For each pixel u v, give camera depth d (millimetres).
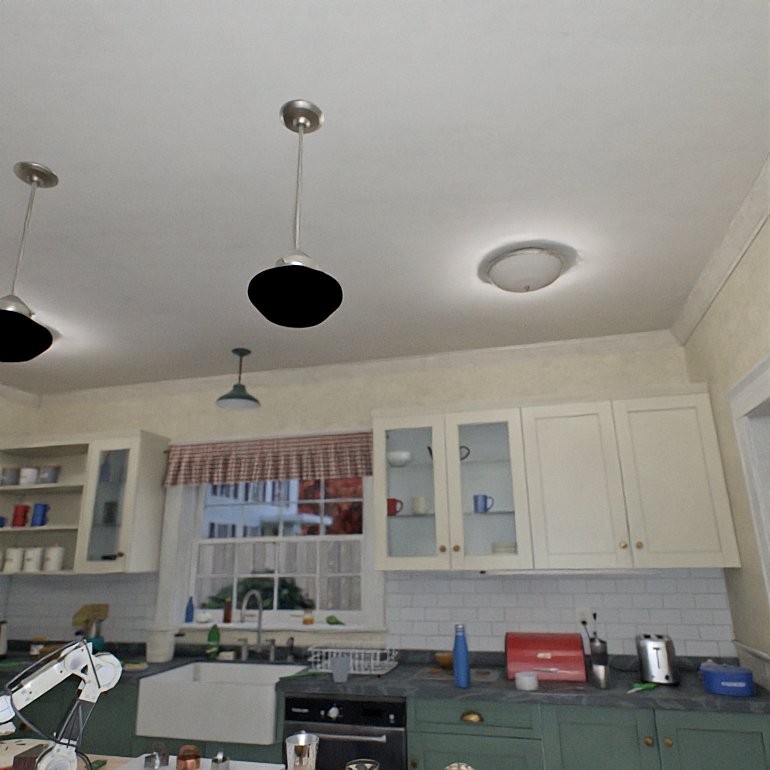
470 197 2061
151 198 2038
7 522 4084
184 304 2890
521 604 3174
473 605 3237
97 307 2909
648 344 3369
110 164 1860
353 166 1888
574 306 2986
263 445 3773
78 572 3591
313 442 3686
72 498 4113
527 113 1673
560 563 2885
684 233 2317
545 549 2921
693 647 2911
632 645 2983
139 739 2924
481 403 3199
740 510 2633
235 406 3568
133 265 2500
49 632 3889
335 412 3798
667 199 2091
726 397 2585
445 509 3107
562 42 1442
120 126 1698
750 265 2262
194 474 3838
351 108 1643
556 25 1395
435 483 3161
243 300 2856
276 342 3419
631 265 2568
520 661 2788
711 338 2819
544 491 3007
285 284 1391
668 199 2091
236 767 1602
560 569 2893
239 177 1933
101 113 1647
